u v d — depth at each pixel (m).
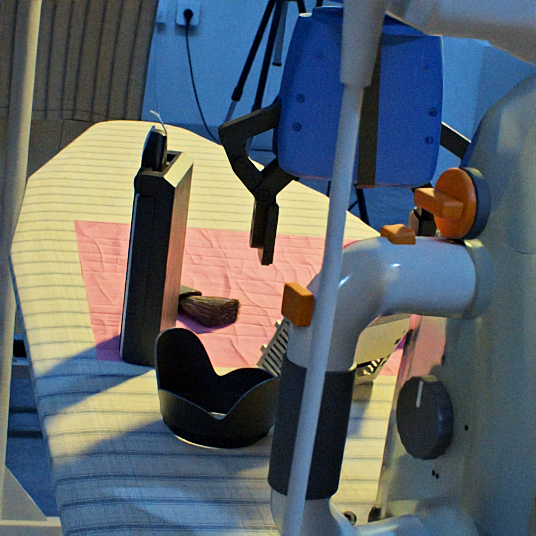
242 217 1.380
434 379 0.710
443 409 0.698
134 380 0.960
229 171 1.551
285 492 0.684
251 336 1.065
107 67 2.435
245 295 1.154
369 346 0.968
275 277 1.209
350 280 0.661
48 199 1.363
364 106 0.923
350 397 0.679
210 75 5.836
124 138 1.645
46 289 1.117
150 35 2.436
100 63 2.439
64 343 1.011
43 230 1.265
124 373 0.970
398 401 0.728
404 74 0.925
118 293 1.122
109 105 2.452
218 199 1.434
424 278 0.669
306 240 1.326
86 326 1.047
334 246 0.513
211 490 0.818
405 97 0.929
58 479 0.816
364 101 0.922
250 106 5.908
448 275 0.675
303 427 0.532
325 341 0.523
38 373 0.961
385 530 0.722
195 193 1.446
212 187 1.477
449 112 5.177
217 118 5.894
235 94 5.132
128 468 0.832
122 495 0.798
